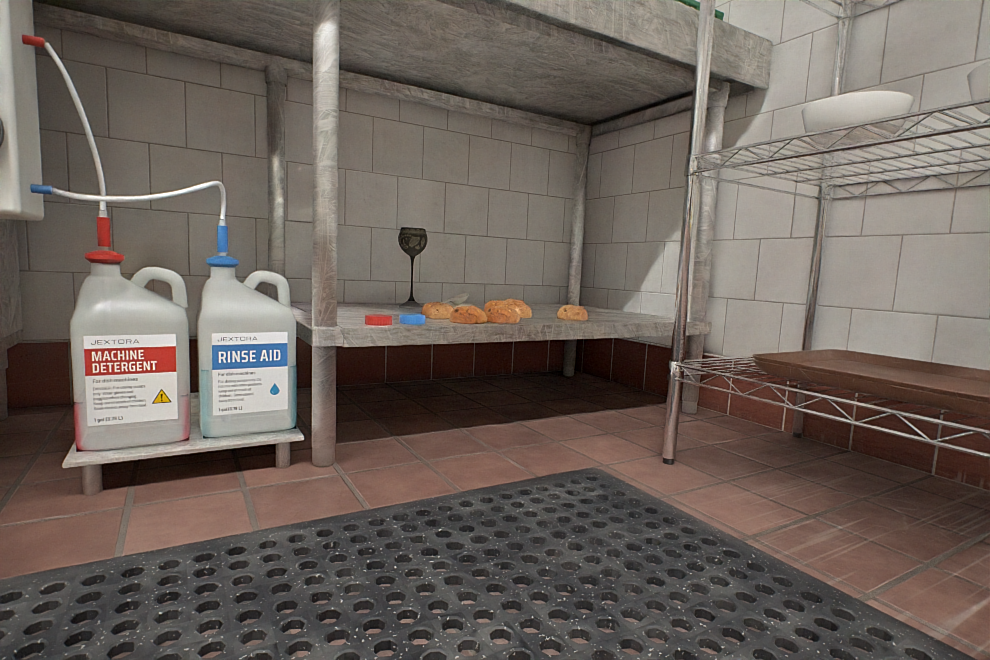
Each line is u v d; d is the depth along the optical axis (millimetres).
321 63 861
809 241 1248
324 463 943
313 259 905
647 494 882
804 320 1239
